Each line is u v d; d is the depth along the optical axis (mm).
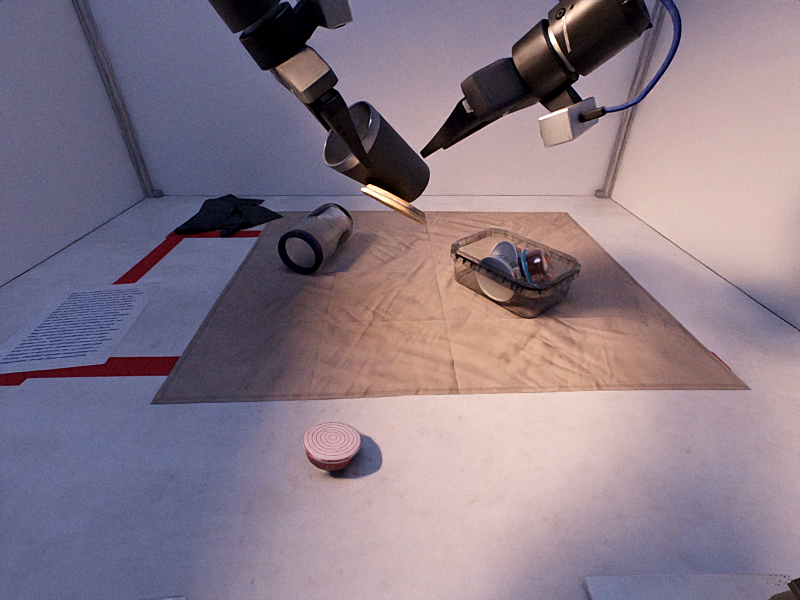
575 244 843
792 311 610
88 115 862
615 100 990
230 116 972
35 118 740
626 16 280
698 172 788
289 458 404
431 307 636
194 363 518
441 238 857
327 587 309
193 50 898
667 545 340
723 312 637
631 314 627
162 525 347
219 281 695
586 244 843
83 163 845
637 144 982
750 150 677
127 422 439
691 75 807
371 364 522
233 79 931
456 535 343
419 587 310
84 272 715
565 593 308
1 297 644
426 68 936
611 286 699
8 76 694
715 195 748
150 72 917
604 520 356
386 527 348
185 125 978
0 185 674
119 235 850
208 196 1068
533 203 1058
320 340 561
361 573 317
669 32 870
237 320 598
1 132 679
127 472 389
